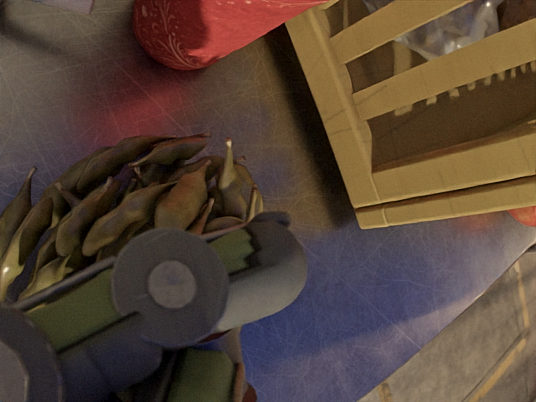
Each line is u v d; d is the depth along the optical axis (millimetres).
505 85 358
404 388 1448
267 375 209
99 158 162
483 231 325
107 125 185
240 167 183
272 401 208
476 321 1726
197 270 68
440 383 1557
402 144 264
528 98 384
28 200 158
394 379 1426
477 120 319
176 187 152
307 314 226
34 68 170
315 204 239
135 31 195
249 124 224
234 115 220
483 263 320
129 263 65
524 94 380
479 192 175
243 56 228
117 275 63
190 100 208
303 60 229
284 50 243
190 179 156
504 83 358
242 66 226
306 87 247
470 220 317
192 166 176
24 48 168
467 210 182
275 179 227
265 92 232
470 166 174
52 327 59
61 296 161
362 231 254
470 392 1666
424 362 1518
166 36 176
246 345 205
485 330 1759
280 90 237
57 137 172
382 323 254
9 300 153
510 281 1919
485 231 327
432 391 1527
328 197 244
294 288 77
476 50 160
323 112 231
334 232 243
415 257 276
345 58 215
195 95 210
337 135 229
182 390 69
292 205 231
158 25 173
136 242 66
